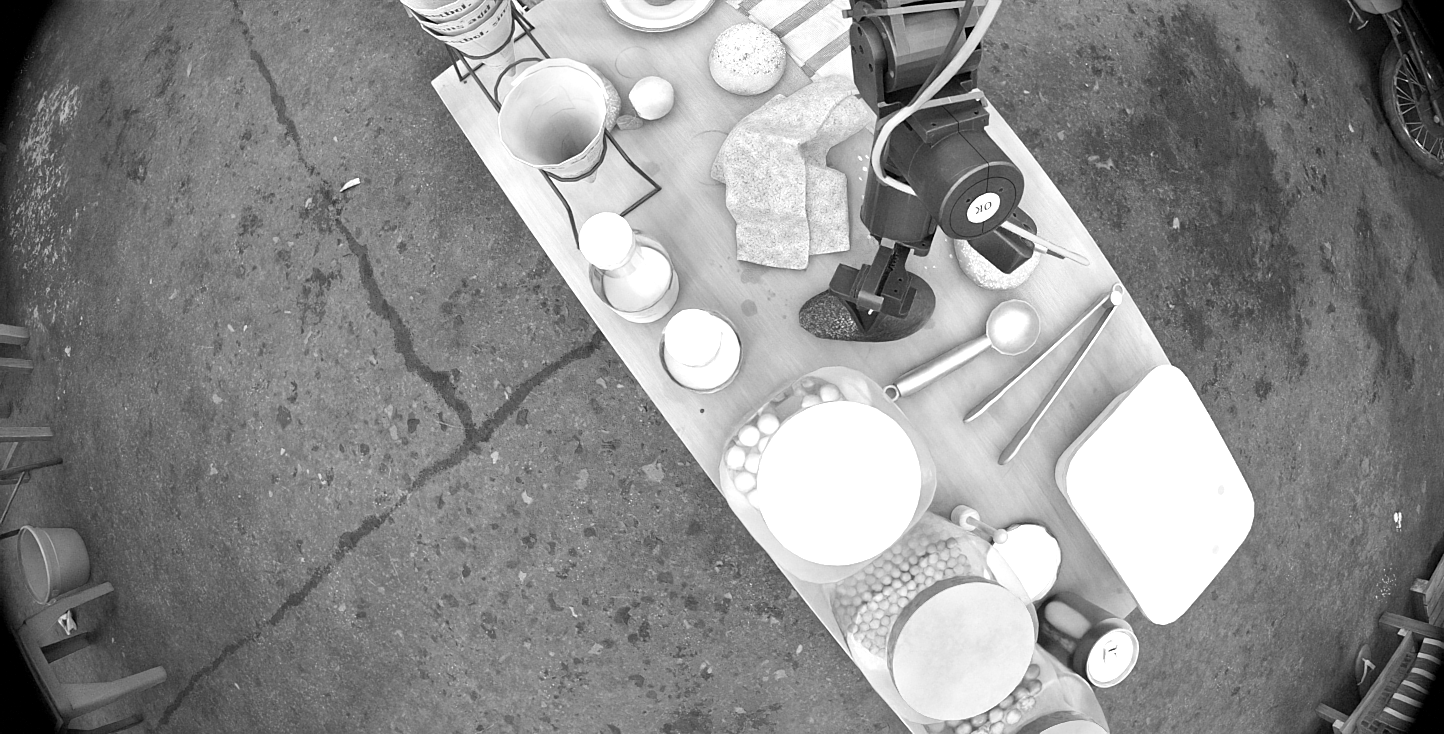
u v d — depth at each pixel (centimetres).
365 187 138.3
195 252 137.8
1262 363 135.7
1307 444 134.4
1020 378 61.7
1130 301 62.1
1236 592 132.4
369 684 131.8
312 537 133.8
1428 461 133.7
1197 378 135.5
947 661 39.1
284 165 138.8
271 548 133.6
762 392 61.7
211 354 136.2
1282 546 132.9
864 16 37.7
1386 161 139.4
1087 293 62.1
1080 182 138.1
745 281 62.2
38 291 137.7
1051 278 62.2
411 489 134.5
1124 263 137.1
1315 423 134.8
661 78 60.2
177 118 140.2
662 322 62.0
